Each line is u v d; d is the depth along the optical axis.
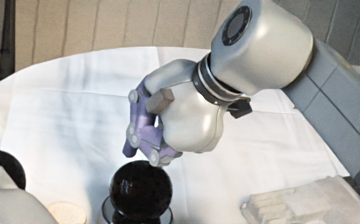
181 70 0.826
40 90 1.321
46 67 1.390
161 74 0.832
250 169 1.220
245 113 0.887
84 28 2.260
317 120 0.694
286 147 1.297
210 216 1.096
